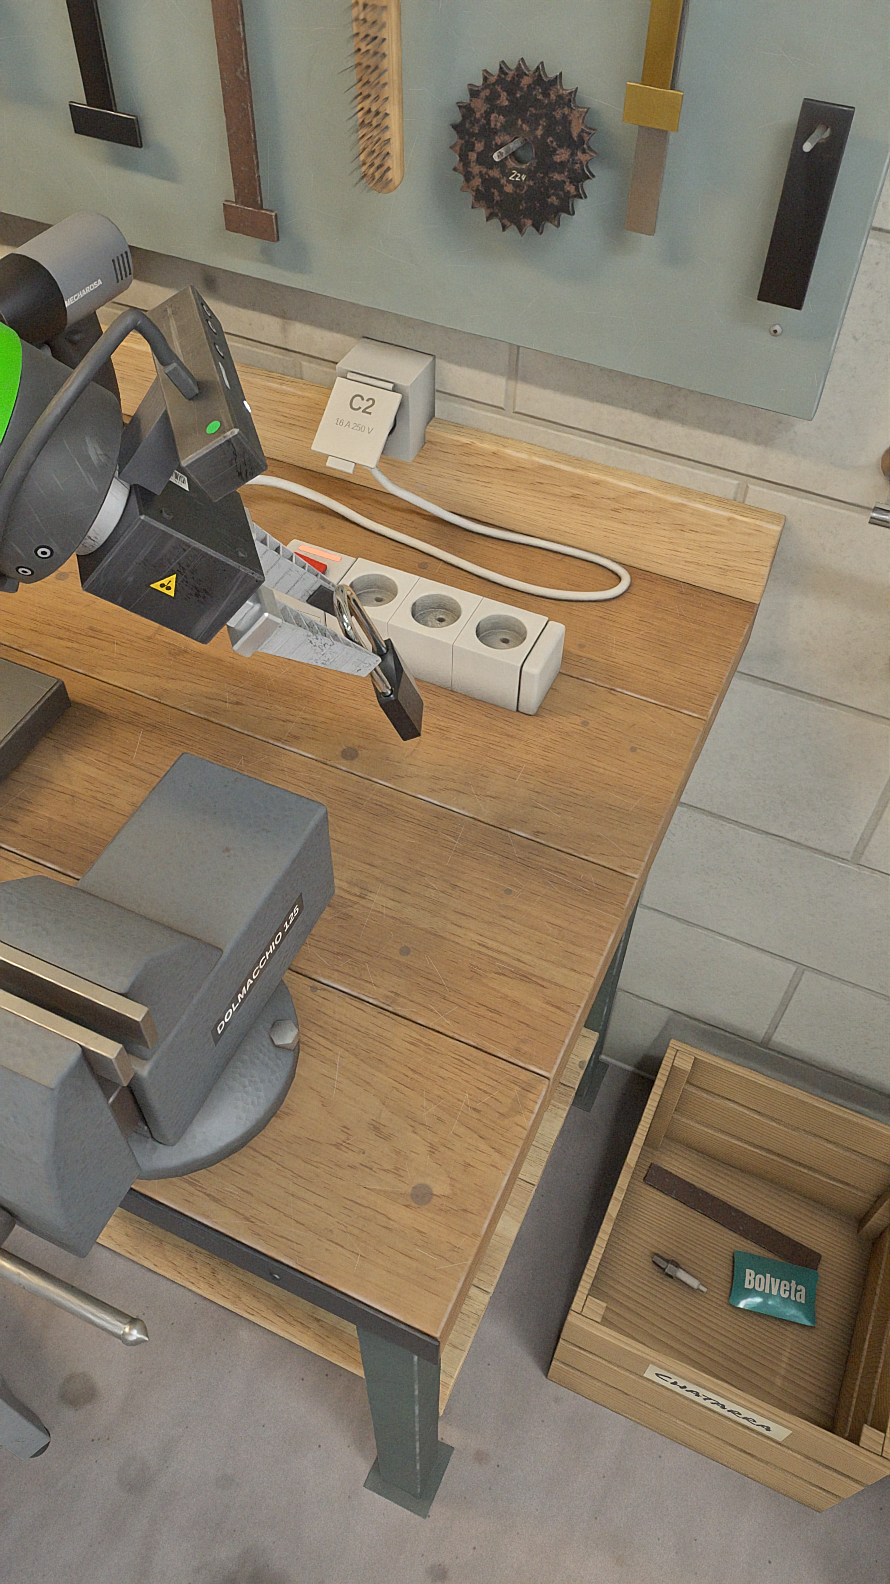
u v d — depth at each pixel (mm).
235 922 627
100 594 568
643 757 868
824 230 733
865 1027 1369
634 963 1479
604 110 737
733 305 791
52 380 508
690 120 720
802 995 1376
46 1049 505
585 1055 1481
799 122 681
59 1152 518
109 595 570
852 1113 1375
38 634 938
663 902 1360
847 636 983
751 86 693
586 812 835
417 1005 735
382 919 775
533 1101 697
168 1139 633
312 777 850
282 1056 690
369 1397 1025
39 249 854
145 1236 1331
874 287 774
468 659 873
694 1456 1379
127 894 637
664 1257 1508
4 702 836
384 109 756
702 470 928
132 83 862
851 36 654
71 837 812
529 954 760
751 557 943
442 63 758
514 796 843
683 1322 1459
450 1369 1249
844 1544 1327
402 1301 624
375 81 745
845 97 677
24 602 961
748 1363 1431
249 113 819
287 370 1032
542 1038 723
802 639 1005
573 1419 1401
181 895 638
